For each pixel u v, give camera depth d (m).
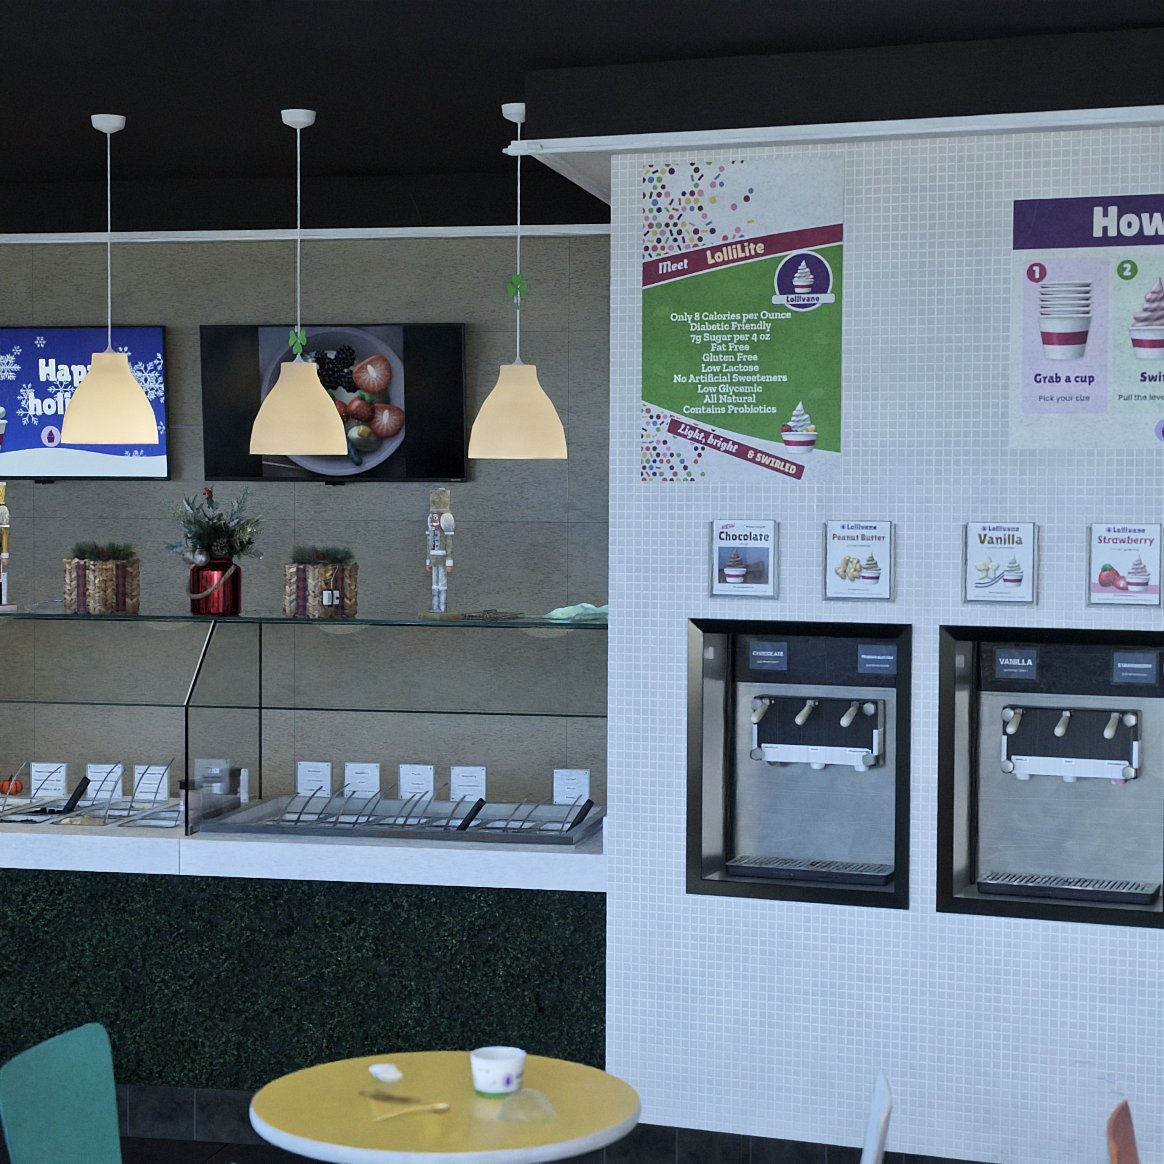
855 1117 5.928
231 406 8.216
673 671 6.065
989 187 5.716
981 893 5.868
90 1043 4.492
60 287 8.428
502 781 8.169
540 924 6.322
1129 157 5.590
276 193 8.063
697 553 6.029
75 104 6.543
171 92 6.331
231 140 7.200
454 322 8.139
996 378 5.727
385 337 8.072
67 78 6.126
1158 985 5.635
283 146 7.319
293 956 6.468
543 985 6.327
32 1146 4.242
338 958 6.420
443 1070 4.354
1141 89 5.399
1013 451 5.718
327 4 5.164
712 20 5.315
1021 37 5.496
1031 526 5.702
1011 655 5.965
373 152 7.437
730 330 5.970
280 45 5.647
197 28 5.445
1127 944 5.659
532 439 6.428
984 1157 5.808
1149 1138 5.657
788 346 5.915
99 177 8.086
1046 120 5.466
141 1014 6.565
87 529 8.444
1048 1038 5.738
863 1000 5.909
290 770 8.325
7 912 6.635
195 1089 6.529
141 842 6.456
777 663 6.196
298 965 6.466
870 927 5.895
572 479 8.076
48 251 8.432
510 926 6.339
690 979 6.079
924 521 5.806
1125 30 5.407
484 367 8.124
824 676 6.152
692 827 6.052
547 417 6.472
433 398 8.065
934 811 5.823
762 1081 6.016
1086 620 5.667
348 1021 6.443
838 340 5.866
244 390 8.199
